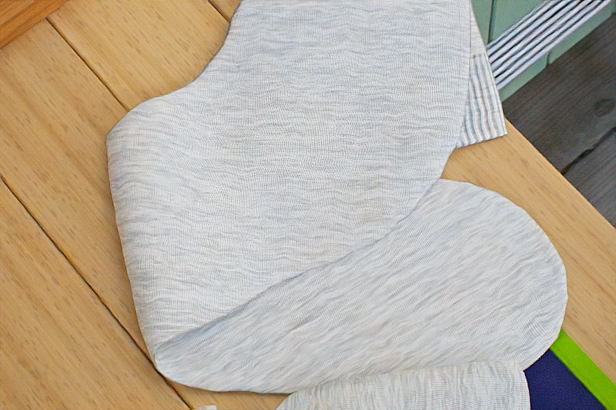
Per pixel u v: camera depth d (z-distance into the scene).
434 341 0.484
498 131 0.515
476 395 0.466
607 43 1.549
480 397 0.466
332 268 0.498
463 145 0.513
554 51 1.407
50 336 0.496
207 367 0.487
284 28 0.527
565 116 1.519
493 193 0.506
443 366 0.472
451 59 0.522
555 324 0.485
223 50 0.529
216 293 0.489
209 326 0.492
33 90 0.531
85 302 0.500
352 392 0.468
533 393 0.479
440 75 0.520
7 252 0.508
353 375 0.482
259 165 0.511
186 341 0.490
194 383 0.484
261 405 0.484
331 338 0.488
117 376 0.490
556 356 0.483
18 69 0.534
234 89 0.525
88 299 0.500
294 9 0.527
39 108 0.528
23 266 0.506
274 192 0.507
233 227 0.502
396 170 0.508
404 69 0.521
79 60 0.535
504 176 0.511
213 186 0.507
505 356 0.482
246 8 0.529
